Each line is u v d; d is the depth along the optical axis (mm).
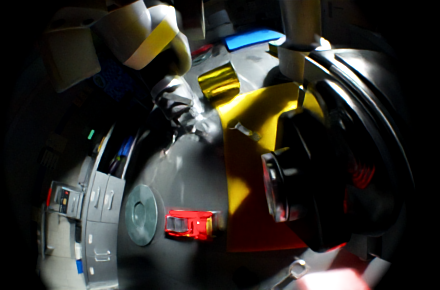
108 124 1136
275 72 214
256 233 118
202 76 221
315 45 100
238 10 1114
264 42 326
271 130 170
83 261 345
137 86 3228
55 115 595
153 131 349
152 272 141
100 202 770
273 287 68
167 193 212
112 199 902
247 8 1053
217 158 196
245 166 166
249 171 160
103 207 785
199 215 147
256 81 237
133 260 170
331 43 439
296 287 55
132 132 1475
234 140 194
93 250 505
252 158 166
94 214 673
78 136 952
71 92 766
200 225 131
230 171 173
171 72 189
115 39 70
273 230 110
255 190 144
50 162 545
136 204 233
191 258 134
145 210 205
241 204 144
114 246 729
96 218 678
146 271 146
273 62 244
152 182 246
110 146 1443
